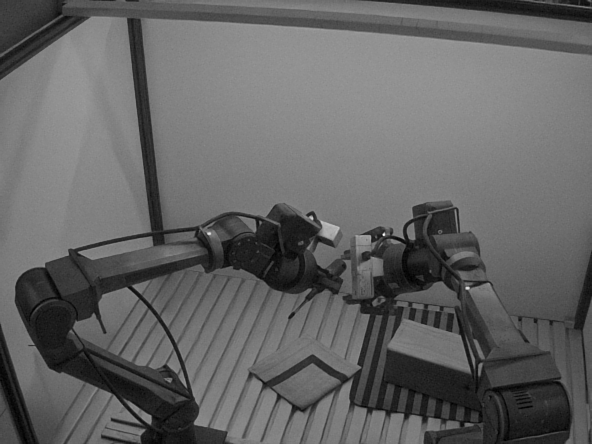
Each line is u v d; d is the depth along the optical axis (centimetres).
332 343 149.0
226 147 149.0
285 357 143.7
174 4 112.4
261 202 153.9
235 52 137.8
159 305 157.8
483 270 94.7
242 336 149.6
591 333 139.5
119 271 94.5
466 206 143.0
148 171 154.7
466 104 132.3
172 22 137.5
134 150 148.7
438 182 141.8
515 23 122.4
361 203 148.4
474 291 90.0
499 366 78.9
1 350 105.7
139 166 152.0
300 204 151.9
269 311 156.1
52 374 125.7
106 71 132.3
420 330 136.3
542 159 134.1
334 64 134.4
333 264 129.0
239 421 130.5
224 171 152.1
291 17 106.3
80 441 126.0
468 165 138.4
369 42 130.7
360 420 130.5
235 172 151.6
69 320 91.0
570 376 139.6
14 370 109.7
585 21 117.2
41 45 106.9
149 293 161.2
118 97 138.5
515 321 152.0
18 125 107.2
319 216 152.3
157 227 161.4
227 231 102.9
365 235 109.6
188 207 159.1
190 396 107.7
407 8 125.8
